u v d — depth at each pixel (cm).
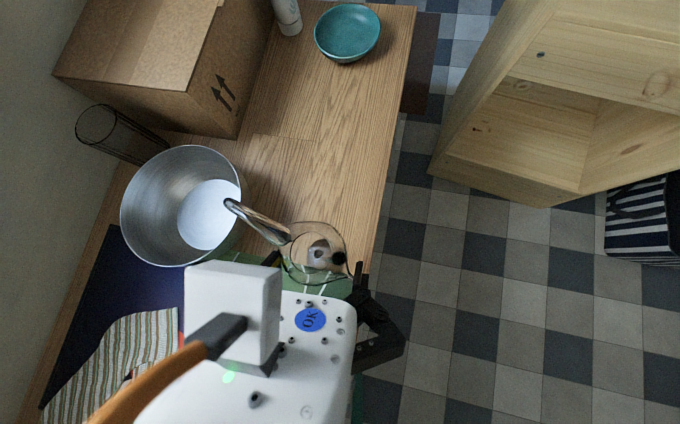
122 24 31.4
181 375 5.8
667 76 45.1
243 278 8.4
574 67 49.6
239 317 8.1
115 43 30.9
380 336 15.3
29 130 31.3
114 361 33.8
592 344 99.9
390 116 38.0
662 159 66.9
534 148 97.4
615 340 99.2
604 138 89.4
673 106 49.5
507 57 56.1
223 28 32.3
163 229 35.9
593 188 85.8
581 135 96.6
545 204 106.3
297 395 10.3
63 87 33.7
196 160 36.1
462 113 85.7
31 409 34.3
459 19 138.3
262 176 38.1
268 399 10.0
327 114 39.2
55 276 36.8
